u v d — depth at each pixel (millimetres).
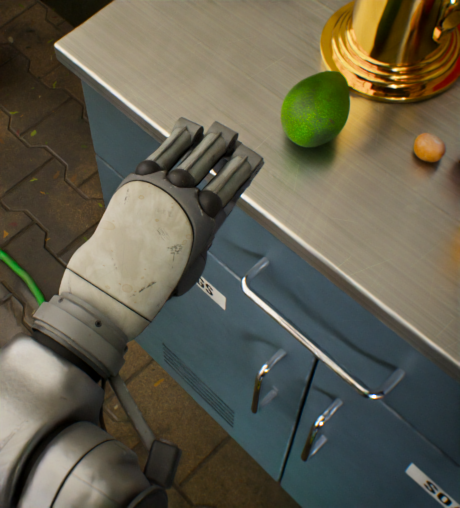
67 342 504
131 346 1593
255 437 1286
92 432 477
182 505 1434
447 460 807
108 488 447
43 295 1652
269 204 736
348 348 814
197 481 1452
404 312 673
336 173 748
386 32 747
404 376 756
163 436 1497
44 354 502
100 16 875
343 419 948
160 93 814
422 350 672
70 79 1963
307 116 721
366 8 749
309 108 722
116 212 524
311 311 825
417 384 752
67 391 491
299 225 723
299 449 1149
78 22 2021
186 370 1349
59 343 507
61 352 505
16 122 1907
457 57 789
